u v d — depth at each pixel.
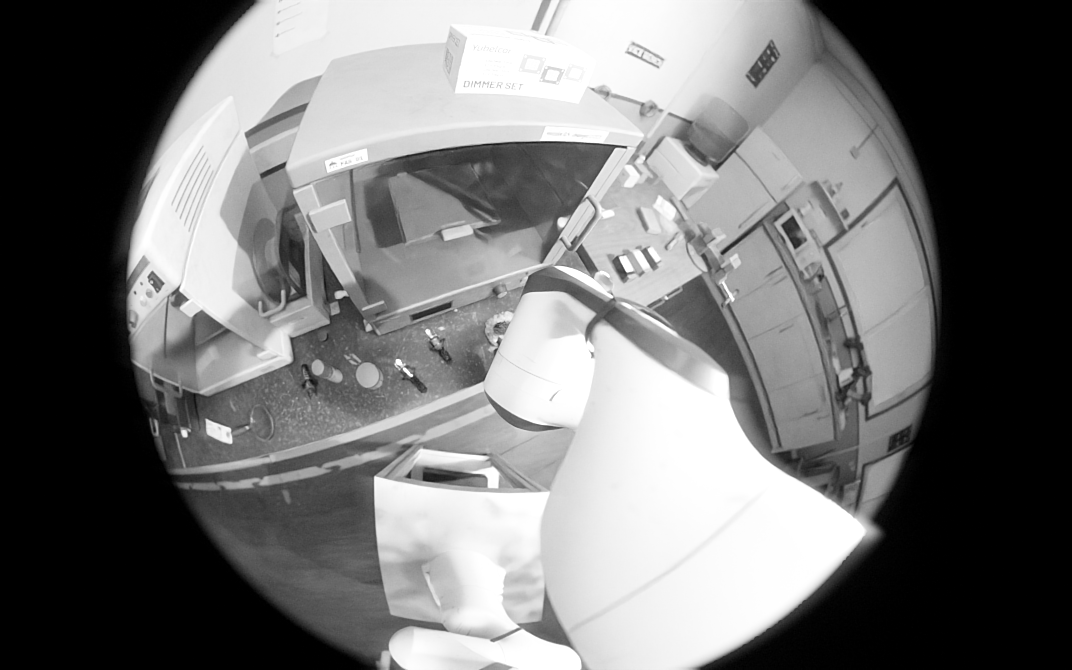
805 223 1.349
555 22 0.432
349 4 0.180
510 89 0.248
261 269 0.315
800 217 1.292
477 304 0.640
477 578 0.277
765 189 1.369
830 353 1.194
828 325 1.393
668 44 0.611
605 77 0.753
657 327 0.125
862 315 1.001
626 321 0.138
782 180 1.202
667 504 0.054
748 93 0.971
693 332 1.908
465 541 0.386
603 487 0.073
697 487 0.055
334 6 0.158
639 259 0.804
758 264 1.655
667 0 0.383
